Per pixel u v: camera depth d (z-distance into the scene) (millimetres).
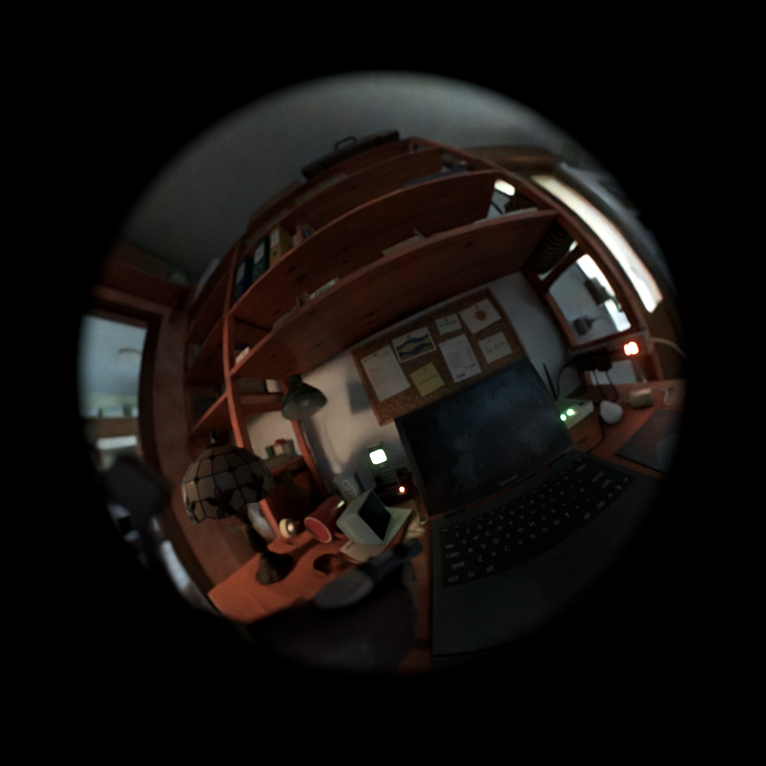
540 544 82
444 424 289
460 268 373
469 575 95
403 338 574
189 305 790
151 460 315
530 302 459
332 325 431
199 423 486
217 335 523
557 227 222
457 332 526
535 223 220
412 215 392
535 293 453
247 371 430
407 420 315
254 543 167
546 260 334
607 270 141
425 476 264
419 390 543
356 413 606
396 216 384
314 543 253
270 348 390
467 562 115
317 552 220
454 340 526
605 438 138
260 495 194
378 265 290
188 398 678
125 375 753
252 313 514
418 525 246
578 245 187
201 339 772
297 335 399
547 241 282
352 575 51
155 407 437
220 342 569
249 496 177
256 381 570
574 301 392
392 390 568
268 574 137
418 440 294
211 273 693
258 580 121
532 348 452
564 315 410
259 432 753
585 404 234
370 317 473
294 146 383
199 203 375
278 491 417
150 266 329
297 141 358
